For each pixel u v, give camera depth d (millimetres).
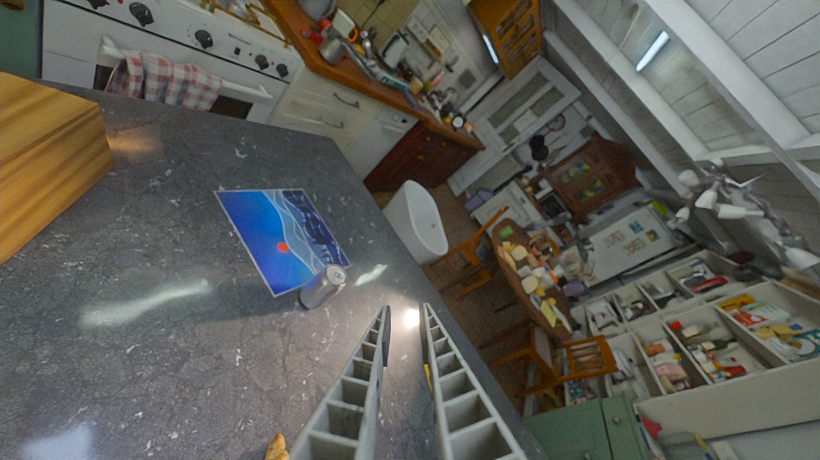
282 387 511
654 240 3294
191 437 391
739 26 1129
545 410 2141
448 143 2558
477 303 2831
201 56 810
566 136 4055
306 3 1231
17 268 363
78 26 610
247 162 764
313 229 799
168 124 653
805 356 1501
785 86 1136
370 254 923
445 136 2359
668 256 3301
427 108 2046
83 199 456
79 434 326
